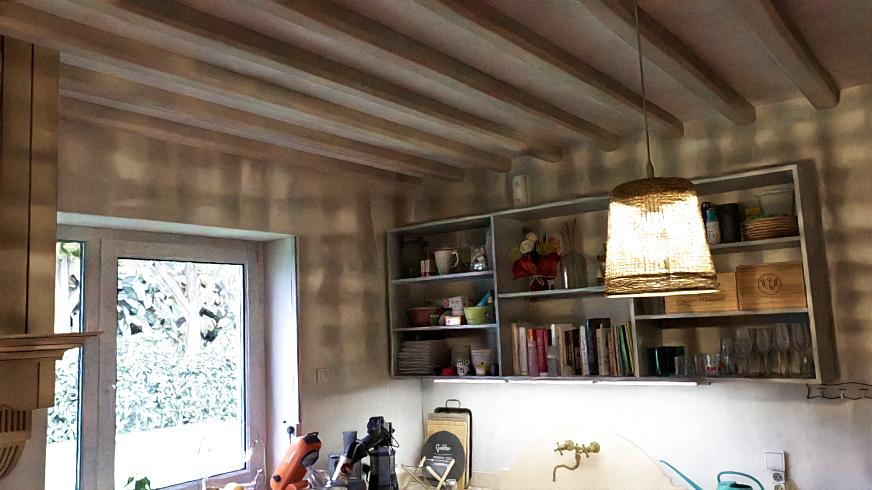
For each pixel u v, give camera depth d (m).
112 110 3.027
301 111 2.965
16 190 2.199
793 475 3.254
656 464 3.615
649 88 3.101
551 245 3.831
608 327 3.753
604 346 3.619
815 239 3.167
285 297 3.912
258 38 2.343
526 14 2.302
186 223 3.342
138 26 2.265
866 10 2.408
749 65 2.877
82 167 2.978
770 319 3.356
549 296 4.070
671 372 3.569
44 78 2.304
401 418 4.404
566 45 2.575
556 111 3.294
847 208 3.198
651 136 3.771
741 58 2.794
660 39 2.420
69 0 1.924
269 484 3.881
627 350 3.505
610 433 3.761
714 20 2.423
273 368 3.930
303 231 3.925
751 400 3.382
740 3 2.122
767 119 3.428
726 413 3.445
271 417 3.911
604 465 3.769
